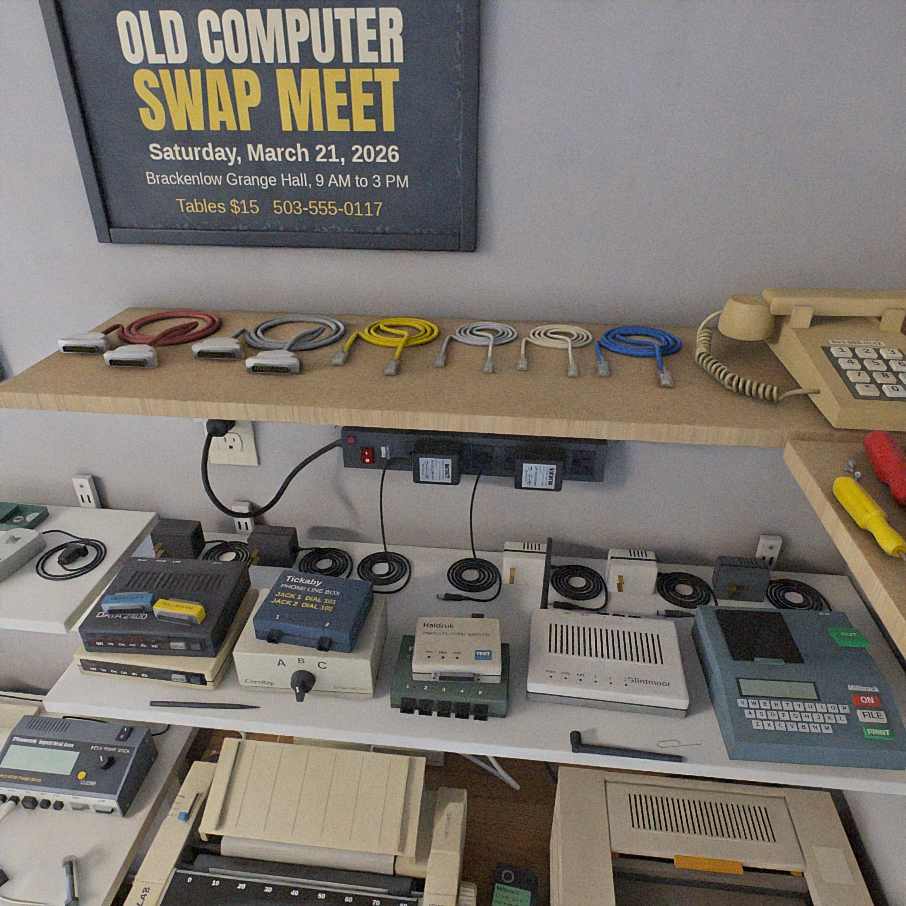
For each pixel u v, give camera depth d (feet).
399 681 2.435
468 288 2.678
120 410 2.116
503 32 2.241
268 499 3.302
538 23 2.218
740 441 1.932
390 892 2.936
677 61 2.226
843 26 2.130
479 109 2.362
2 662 4.147
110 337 2.550
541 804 3.597
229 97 2.407
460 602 2.929
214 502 2.812
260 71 2.355
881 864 2.688
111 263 2.793
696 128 2.316
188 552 3.144
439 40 2.249
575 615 2.709
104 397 2.100
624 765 2.292
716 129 2.310
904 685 2.532
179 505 3.382
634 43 2.215
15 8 2.366
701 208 2.439
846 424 1.882
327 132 2.428
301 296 2.772
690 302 2.608
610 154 2.386
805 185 2.364
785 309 2.254
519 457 2.768
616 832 2.829
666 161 2.376
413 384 2.173
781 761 2.244
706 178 2.389
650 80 2.261
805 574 3.082
